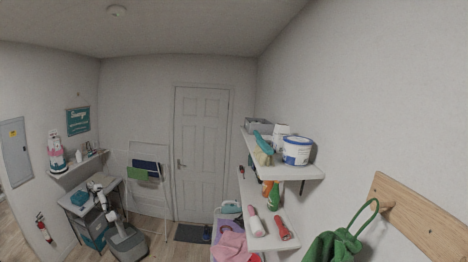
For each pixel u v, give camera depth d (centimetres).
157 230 206.7
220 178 230.8
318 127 61.1
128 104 208.5
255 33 122.4
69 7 47.5
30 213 57.3
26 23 31.2
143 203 231.9
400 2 17.9
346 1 37.9
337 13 44.3
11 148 48.1
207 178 229.9
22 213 44.9
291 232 66.1
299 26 78.7
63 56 117.0
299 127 79.1
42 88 92.8
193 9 85.3
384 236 21.4
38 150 89.7
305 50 73.3
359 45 36.4
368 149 33.8
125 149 217.6
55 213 98.3
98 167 207.8
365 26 32.3
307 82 72.0
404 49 21.0
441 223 8.0
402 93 23.3
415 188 17.5
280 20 93.2
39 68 82.6
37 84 84.1
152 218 230.7
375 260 20.7
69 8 48.4
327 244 24.6
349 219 35.4
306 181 66.0
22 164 61.6
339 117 47.8
